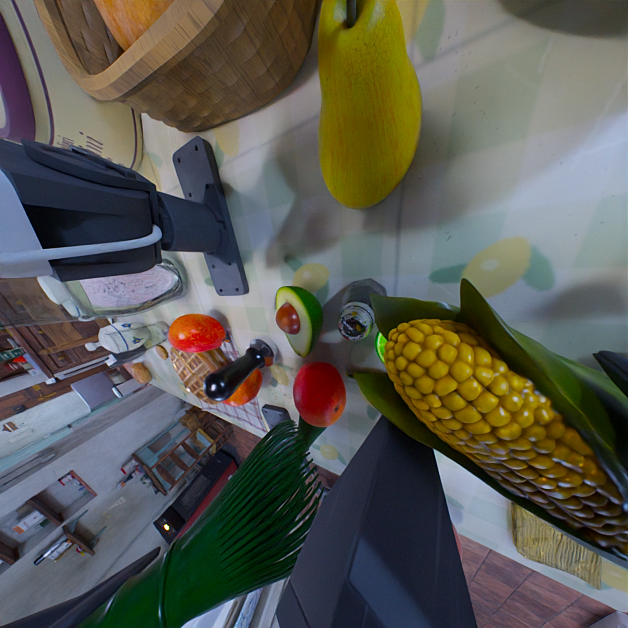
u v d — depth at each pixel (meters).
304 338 0.165
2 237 0.080
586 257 0.104
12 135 0.168
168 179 0.226
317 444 0.305
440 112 0.108
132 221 0.117
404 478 0.055
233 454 2.837
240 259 0.221
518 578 1.207
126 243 0.116
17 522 1.695
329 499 0.053
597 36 0.080
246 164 0.174
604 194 0.094
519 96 0.094
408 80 0.065
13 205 0.078
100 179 0.102
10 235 0.081
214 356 0.311
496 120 0.100
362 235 0.152
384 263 0.153
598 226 0.099
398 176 0.097
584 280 0.108
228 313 0.276
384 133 0.073
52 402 3.374
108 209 0.104
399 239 0.142
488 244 0.120
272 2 0.090
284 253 0.192
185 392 0.501
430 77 0.105
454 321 0.059
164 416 2.672
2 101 0.151
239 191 0.188
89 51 0.144
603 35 0.079
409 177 0.125
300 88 0.133
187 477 2.859
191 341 0.237
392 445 0.058
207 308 0.296
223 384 0.180
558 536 0.169
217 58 0.109
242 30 0.095
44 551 1.738
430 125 0.112
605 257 0.102
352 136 0.073
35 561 1.649
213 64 0.111
